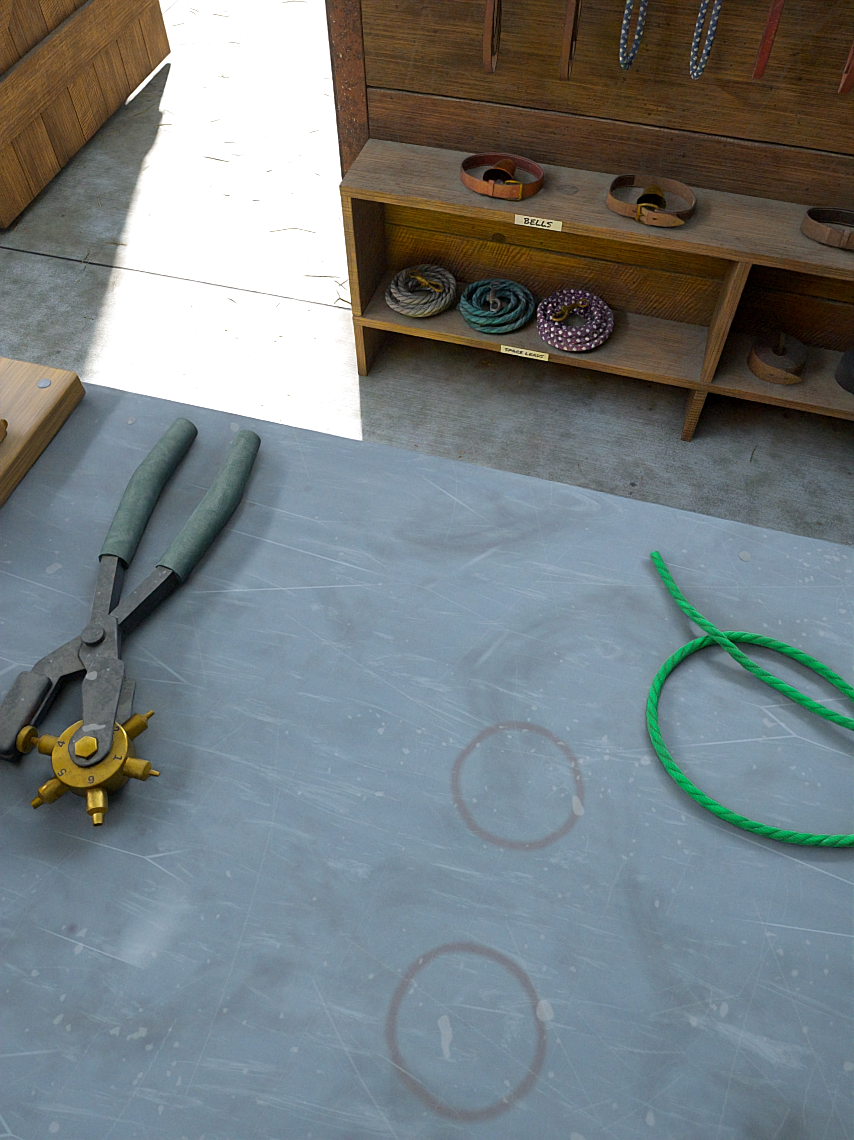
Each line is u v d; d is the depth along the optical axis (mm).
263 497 507
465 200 1525
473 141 1600
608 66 1424
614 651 445
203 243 2247
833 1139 321
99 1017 348
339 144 1696
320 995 352
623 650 445
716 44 1348
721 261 1650
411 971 357
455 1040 342
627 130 1500
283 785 405
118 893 377
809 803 397
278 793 403
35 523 498
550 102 1501
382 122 1623
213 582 473
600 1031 344
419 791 403
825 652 443
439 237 1793
